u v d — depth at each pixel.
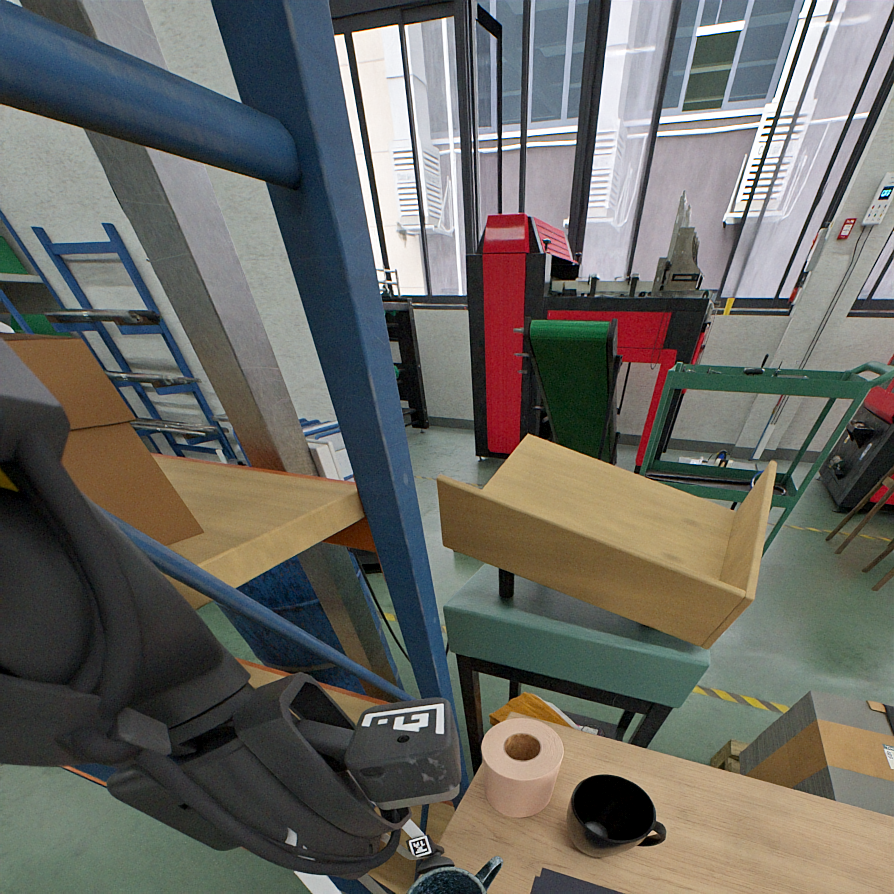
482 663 0.674
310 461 0.409
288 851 0.119
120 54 0.125
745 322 3.352
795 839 0.413
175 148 0.142
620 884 0.378
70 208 2.122
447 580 2.110
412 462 3.742
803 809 0.439
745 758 1.080
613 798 0.384
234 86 1.579
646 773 0.470
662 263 2.444
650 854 0.400
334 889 0.148
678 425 4.071
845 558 2.372
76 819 1.102
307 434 2.261
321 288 0.211
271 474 0.339
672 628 0.473
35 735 0.064
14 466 0.051
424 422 4.512
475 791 0.449
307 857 0.127
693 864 0.393
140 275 2.266
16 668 0.060
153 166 0.240
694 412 3.943
